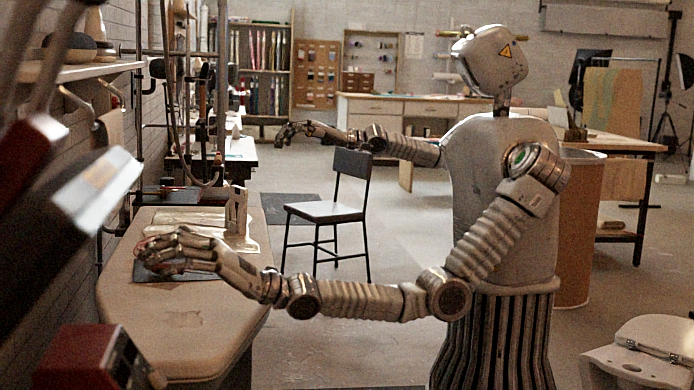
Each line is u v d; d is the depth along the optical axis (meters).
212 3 10.489
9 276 0.488
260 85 10.839
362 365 3.203
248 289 1.216
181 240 1.176
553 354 3.431
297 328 3.596
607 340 3.642
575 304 4.091
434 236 5.614
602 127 7.925
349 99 8.781
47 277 0.495
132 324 1.276
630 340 2.556
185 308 1.368
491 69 1.435
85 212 0.523
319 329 3.597
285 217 5.987
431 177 8.432
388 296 1.318
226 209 1.961
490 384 1.579
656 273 4.895
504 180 1.399
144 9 3.839
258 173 8.110
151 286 1.483
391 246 5.252
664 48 11.819
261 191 7.074
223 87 3.118
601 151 4.804
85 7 0.663
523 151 1.382
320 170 8.538
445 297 1.329
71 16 0.660
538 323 1.574
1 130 1.486
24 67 1.200
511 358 1.569
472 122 1.556
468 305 1.348
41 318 1.828
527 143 1.425
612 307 4.151
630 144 4.796
